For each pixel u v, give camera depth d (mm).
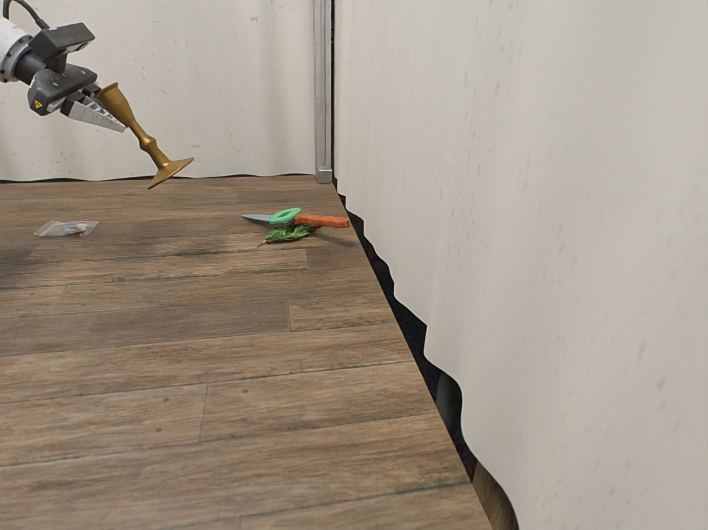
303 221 876
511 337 357
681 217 202
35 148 1134
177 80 1101
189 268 761
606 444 256
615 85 243
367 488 404
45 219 934
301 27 1092
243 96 1152
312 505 389
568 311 300
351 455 435
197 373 532
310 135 1217
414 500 395
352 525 374
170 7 1028
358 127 907
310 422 470
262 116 1167
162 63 1083
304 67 1135
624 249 244
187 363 548
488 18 370
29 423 460
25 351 560
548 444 328
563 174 283
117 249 818
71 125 1107
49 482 402
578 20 255
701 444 201
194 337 594
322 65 1104
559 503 303
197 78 1109
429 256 589
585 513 278
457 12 451
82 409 478
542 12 313
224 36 1085
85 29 661
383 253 800
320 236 892
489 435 410
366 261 801
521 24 344
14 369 531
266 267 771
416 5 558
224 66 1116
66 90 627
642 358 227
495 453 407
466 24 445
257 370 540
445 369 543
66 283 708
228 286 712
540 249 312
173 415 474
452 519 381
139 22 1040
